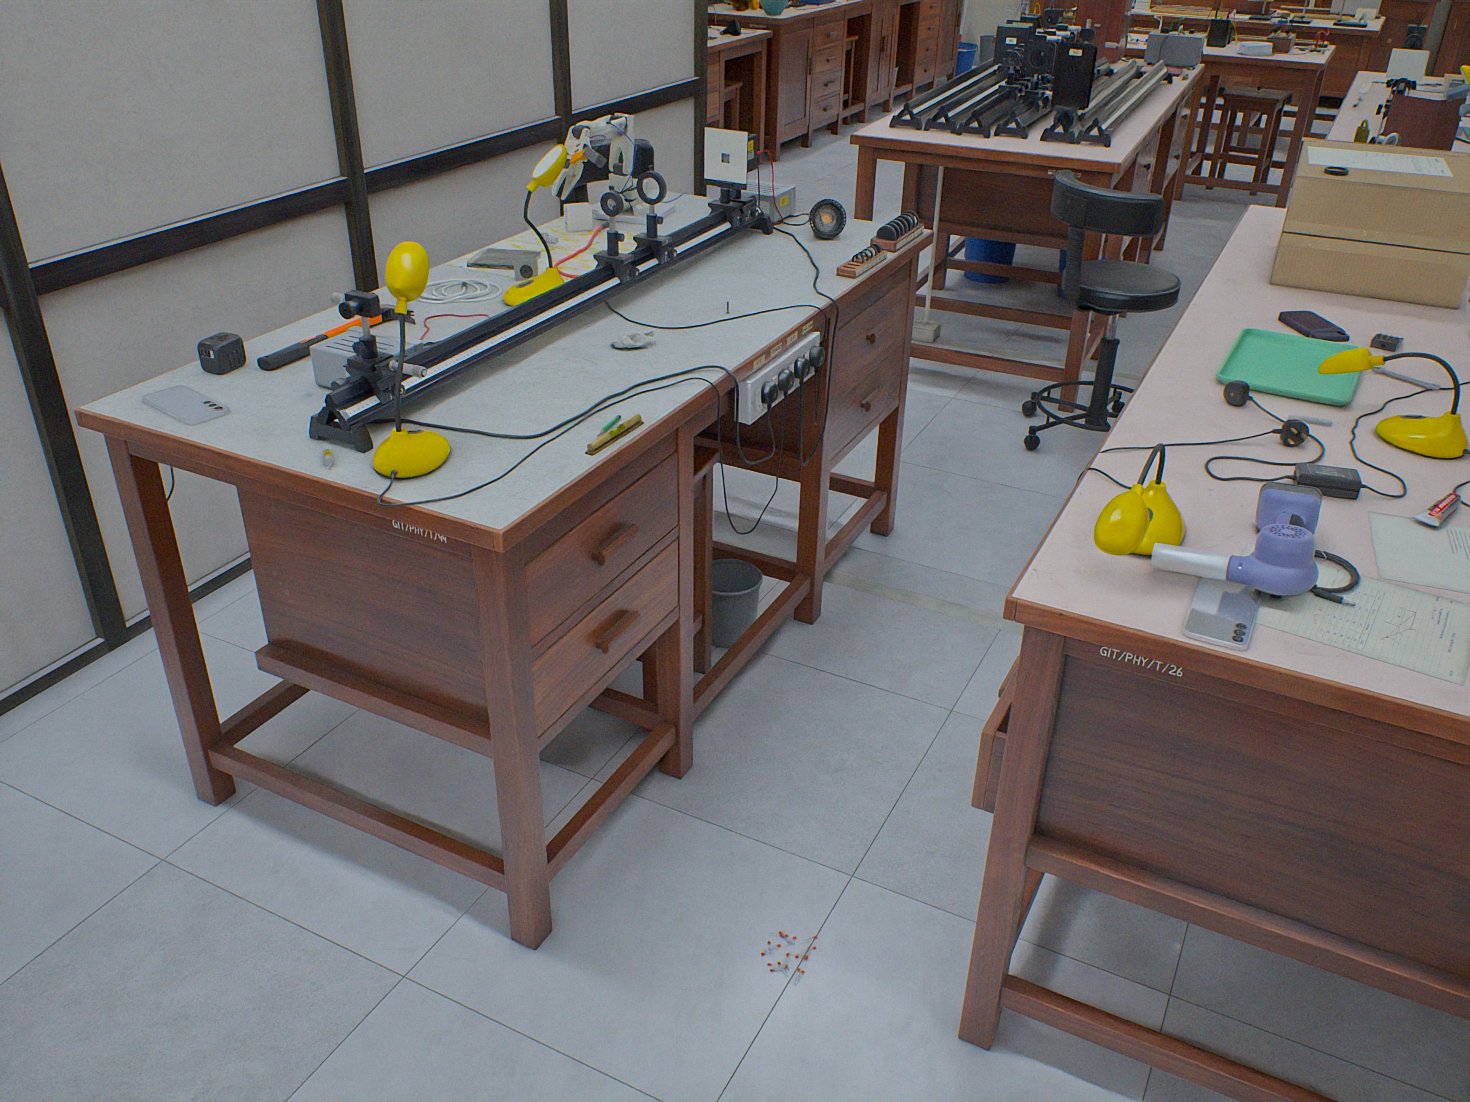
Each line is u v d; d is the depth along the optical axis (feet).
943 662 9.886
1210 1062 6.089
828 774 8.664
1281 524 5.282
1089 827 5.876
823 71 26.637
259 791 8.408
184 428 6.656
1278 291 9.095
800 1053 6.651
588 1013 6.856
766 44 24.290
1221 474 6.378
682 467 7.413
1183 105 18.253
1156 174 18.071
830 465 9.778
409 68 11.318
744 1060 6.607
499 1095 6.397
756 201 10.160
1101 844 5.887
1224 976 7.159
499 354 7.392
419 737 8.944
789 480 12.691
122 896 7.554
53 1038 6.654
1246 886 5.612
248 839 8.003
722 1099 6.399
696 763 8.743
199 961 7.127
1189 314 8.603
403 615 6.648
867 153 13.989
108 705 9.211
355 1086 6.429
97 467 9.395
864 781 8.605
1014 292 18.261
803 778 8.622
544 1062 6.575
